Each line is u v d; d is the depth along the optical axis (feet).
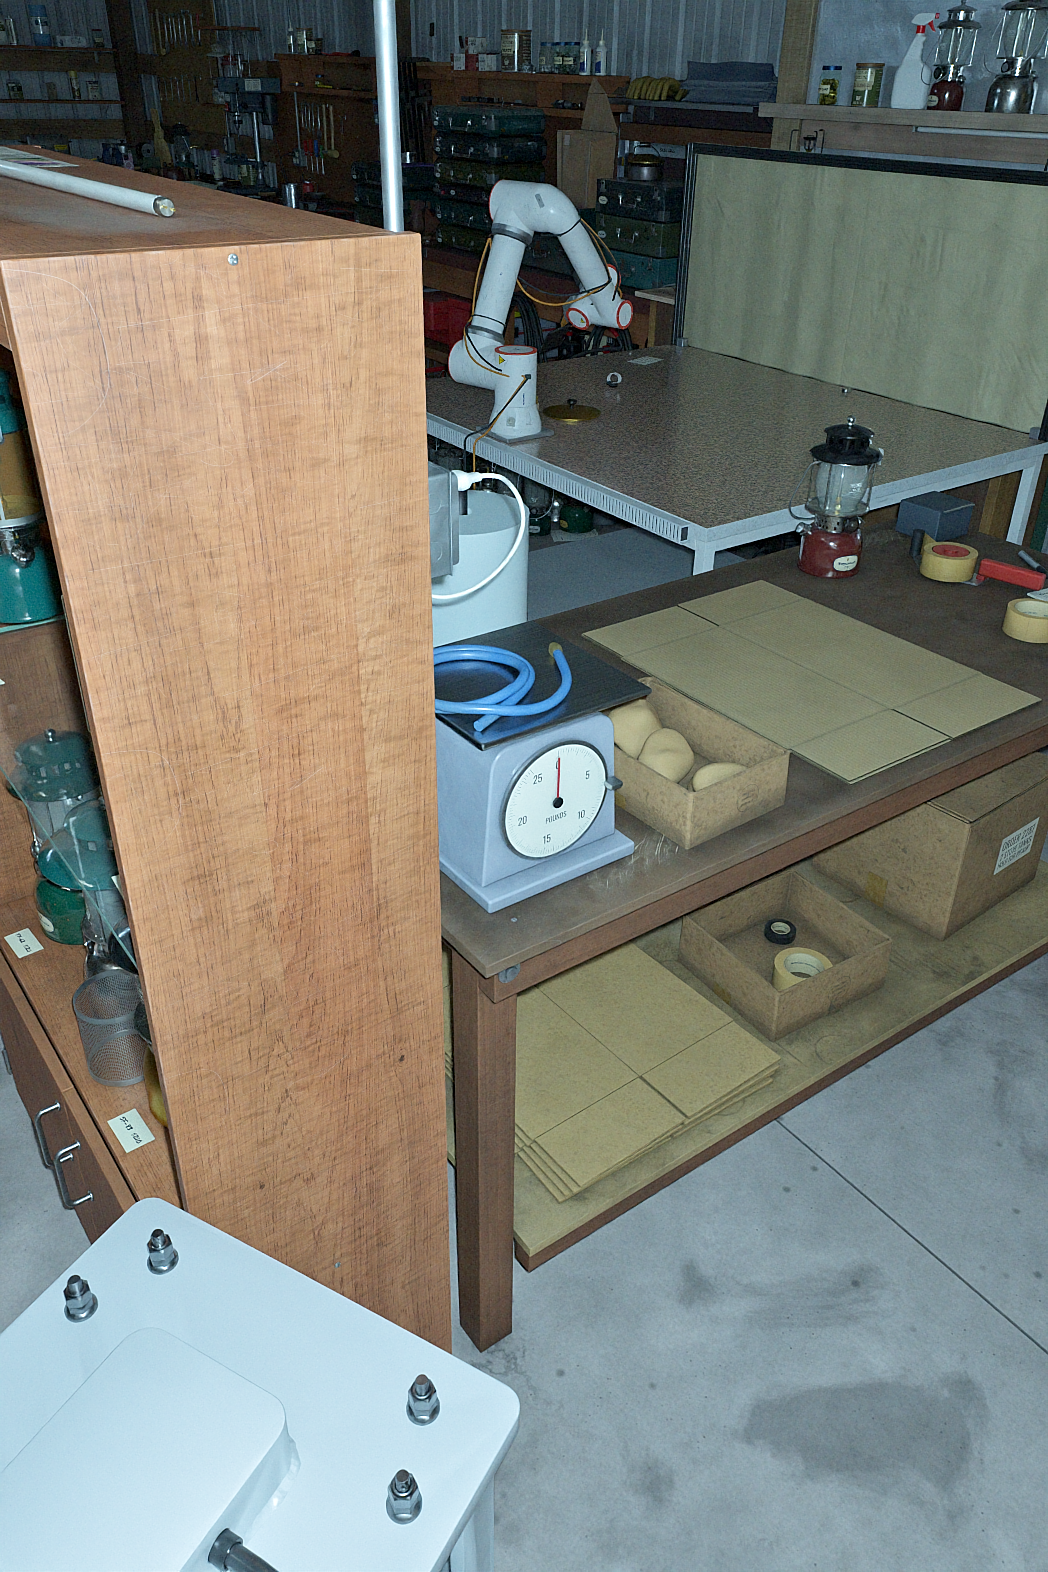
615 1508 5.757
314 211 24.629
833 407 12.038
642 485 9.791
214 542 3.235
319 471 3.328
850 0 14.832
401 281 3.232
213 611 3.321
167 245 2.917
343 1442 3.188
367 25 23.982
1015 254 10.876
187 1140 4.128
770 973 7.861
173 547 3.174
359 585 3.566
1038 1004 8.846
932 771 6.070
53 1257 6.890
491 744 4.534
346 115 25.181
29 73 32.136
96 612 3.127
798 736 6.252
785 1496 5.820
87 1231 6.616
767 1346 6.476
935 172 11.148
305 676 3.592
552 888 5.117
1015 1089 8.114
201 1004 3.904
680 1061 7.049
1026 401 11.177
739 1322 6.592
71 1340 3.431
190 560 3.217
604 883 5.154
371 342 3.256
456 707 4.610
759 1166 7.509
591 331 17.833
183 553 3.197
